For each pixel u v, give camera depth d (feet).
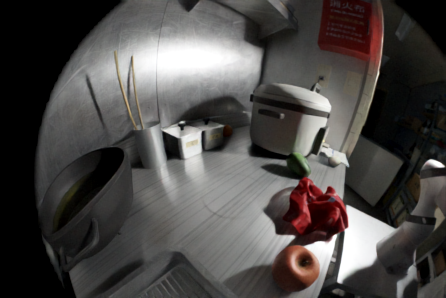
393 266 0.920
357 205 5.018
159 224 0.666
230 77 1.714
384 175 4.417
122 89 0.573
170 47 0.833
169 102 1.206
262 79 2.281
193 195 0.907
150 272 0.376
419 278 1.247
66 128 0.329
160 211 0.740
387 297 0.674
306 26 1.334
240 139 1.881
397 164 3.826
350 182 6.013
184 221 0.725
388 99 6.876
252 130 1.605
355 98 1.600
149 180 0.945
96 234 0.242
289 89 1.134
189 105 1.441
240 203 0.918
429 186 0.666
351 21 0.794
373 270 0.980
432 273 0.828
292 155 1.252
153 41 0.650
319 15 1.092
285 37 1.624
